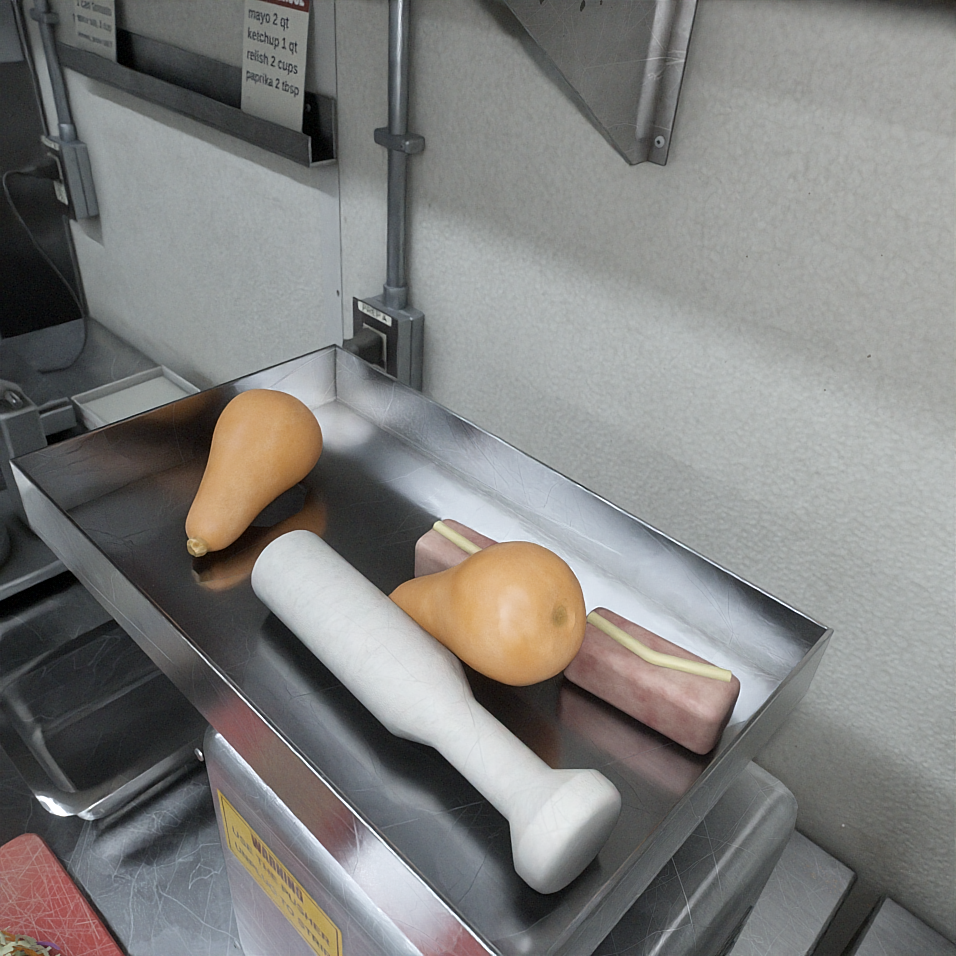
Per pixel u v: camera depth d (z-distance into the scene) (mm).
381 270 865
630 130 566
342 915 402
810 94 513
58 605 906
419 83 730
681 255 617
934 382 527
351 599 411
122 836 702
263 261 1014
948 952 674
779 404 608
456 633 383
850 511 602
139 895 663
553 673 384
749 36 524
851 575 621
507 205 714
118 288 1343
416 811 371
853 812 707
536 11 454
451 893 343
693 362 645
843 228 530
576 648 388
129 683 825
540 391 772
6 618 886
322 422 623
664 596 487
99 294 1407
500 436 836
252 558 497
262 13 828
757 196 560
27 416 876
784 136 533
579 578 504
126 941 635
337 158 843
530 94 654
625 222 639
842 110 504
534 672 376
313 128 843
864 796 693
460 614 379
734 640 462
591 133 630
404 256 821
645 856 320
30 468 490
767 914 689
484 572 378
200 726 718
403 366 856
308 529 522
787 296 573
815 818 740
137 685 827
